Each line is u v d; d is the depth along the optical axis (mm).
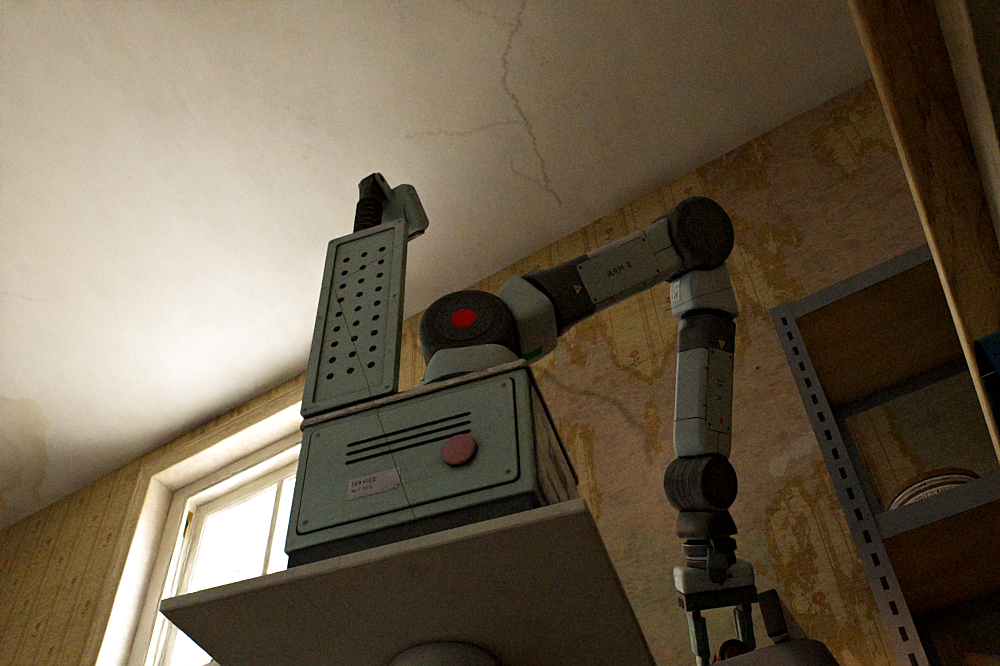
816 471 1875
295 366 3211
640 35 2416
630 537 2028
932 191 544
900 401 1867
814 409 1528
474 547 691
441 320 1060
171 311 3012
